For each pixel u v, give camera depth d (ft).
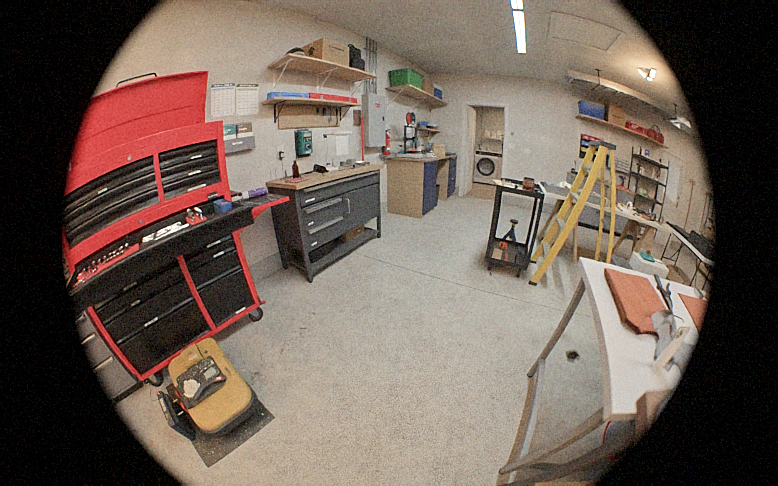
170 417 1.381
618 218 8.655
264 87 4.898
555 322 4.460
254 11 3.350
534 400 2.290
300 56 4.434
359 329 4.839
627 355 0.889
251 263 6.007
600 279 1.909
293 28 4.714
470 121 14.077
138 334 1.905
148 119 2.367
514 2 3.229
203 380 2.307
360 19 5.680
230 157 4.757
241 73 4.117
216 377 2.408
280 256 6.912
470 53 8.528
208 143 2.955
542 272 5.763
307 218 5.866
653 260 3.678
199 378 2.319
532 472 1.416
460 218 11.467
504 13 4.164
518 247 7.399
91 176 0.967
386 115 10.283
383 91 9.592
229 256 3.855
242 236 5.606
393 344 4.439
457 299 5.743
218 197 3.730
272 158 5.926
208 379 2.316
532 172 12.417
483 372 3.590
